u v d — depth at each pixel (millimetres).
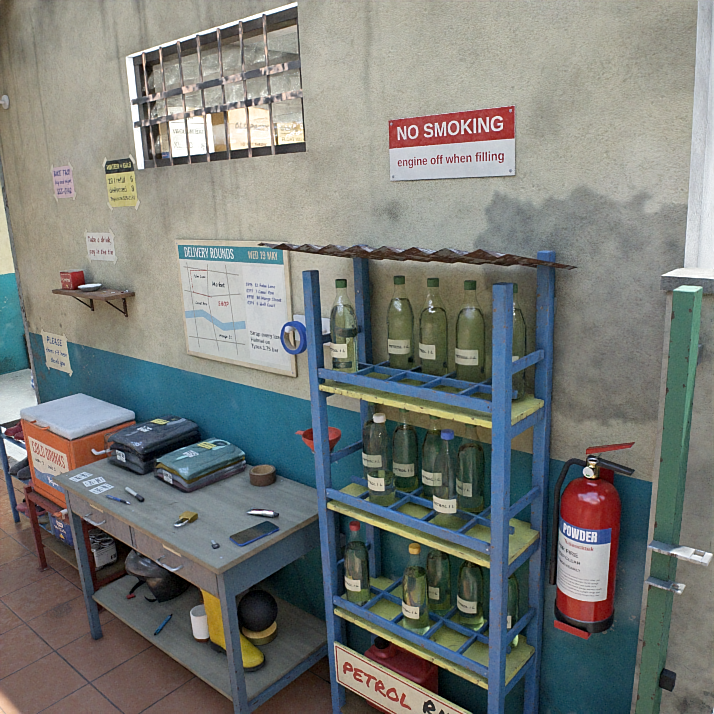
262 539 2096
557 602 1703
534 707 1960
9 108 3434
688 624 1510
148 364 3056
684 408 1293
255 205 2338
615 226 1541
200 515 2270
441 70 1744
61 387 3750
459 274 1853
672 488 1343
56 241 3396
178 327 2825
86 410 3112
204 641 2452
